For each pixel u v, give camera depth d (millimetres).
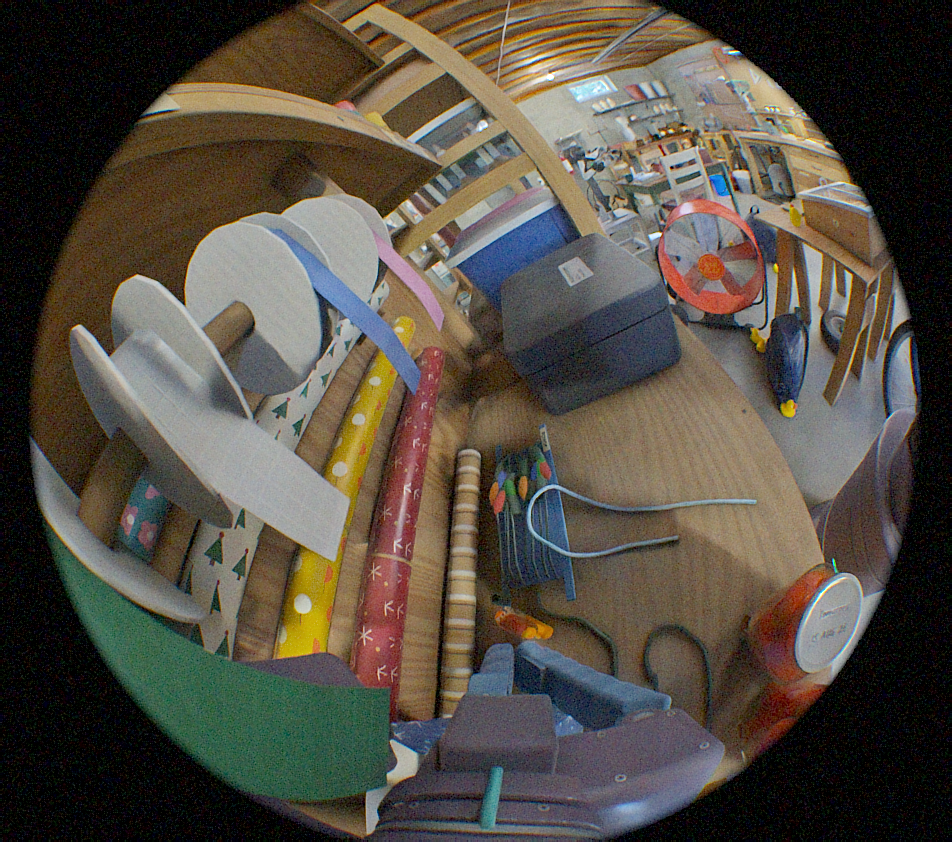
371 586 271
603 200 1859
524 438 557
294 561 234
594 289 414
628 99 1865
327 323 115
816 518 365
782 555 153
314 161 166
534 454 439
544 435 484
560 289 481
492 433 625
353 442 336
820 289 612
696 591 214
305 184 150
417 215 3450
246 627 154
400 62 280
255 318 92
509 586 345
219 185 86
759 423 261
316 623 186
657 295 341
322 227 127
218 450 50
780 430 745
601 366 442
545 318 450
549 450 458
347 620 253
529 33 559
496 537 453
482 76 316
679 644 184
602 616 271
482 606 380
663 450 357
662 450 359
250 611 168
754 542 193
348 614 259
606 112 2170
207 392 52
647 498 334
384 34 311
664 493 321
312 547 65
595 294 404
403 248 665
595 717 75
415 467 400
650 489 339
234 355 104
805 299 663
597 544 342
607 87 1845
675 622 207
